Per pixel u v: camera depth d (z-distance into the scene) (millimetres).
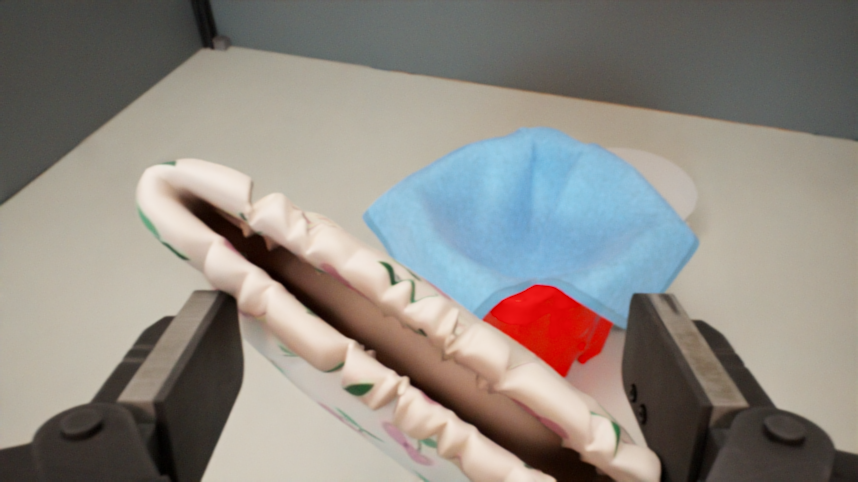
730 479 82
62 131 842
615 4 825
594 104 911
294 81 979
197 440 111
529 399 115
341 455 534
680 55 838
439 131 872
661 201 503
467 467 113
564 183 558
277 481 519
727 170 795
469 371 214
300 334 115
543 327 496
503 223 565
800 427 89
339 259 119
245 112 919
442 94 941
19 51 764
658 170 733
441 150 841
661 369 114
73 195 792
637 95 891
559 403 113
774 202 750
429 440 137
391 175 805
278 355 154
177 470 102
